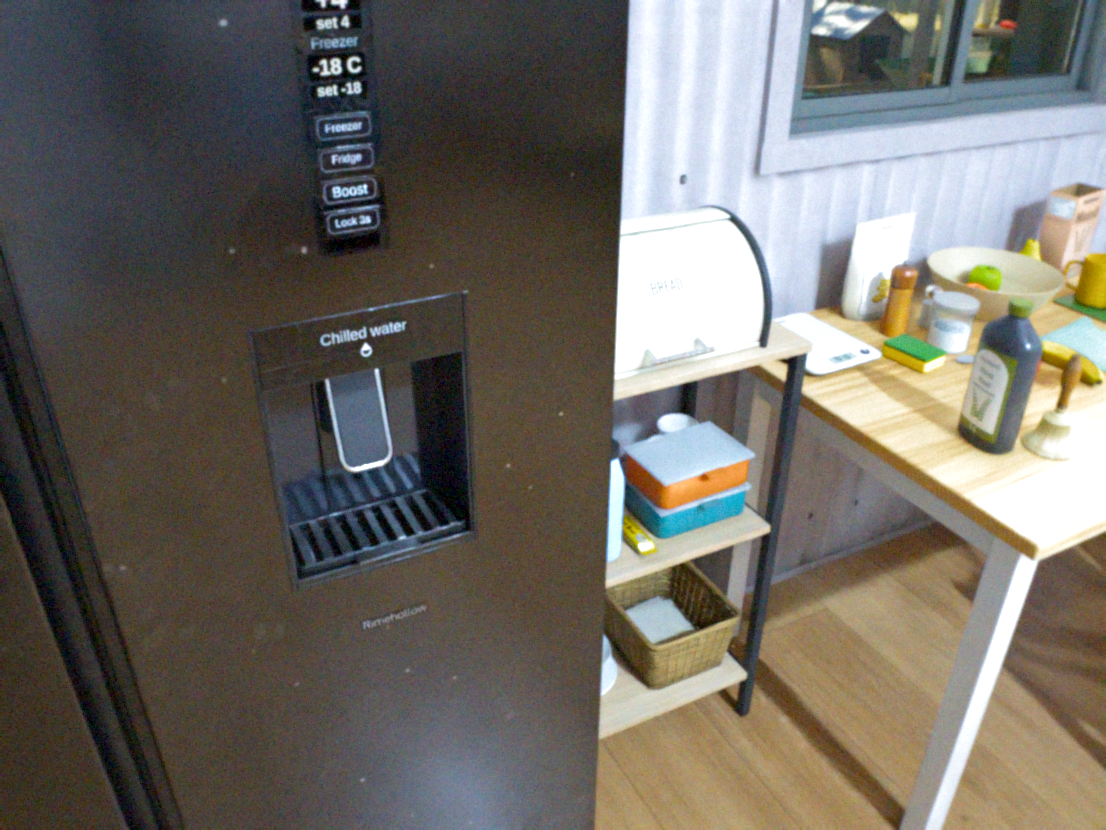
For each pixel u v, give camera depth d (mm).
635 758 1802
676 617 1917
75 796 797
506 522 883
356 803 968
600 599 997
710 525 1642
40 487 706
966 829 1653
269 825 924
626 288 1318
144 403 668
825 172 1748
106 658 828
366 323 720
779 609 2183
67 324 618
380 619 866
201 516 731
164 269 631
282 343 695
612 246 795
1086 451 1391
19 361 655
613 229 787
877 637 2098
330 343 714
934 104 1847
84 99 561
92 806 811
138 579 730
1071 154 2065
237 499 739
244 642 806
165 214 615
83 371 637
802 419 1660
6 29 525
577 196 756
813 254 1831
